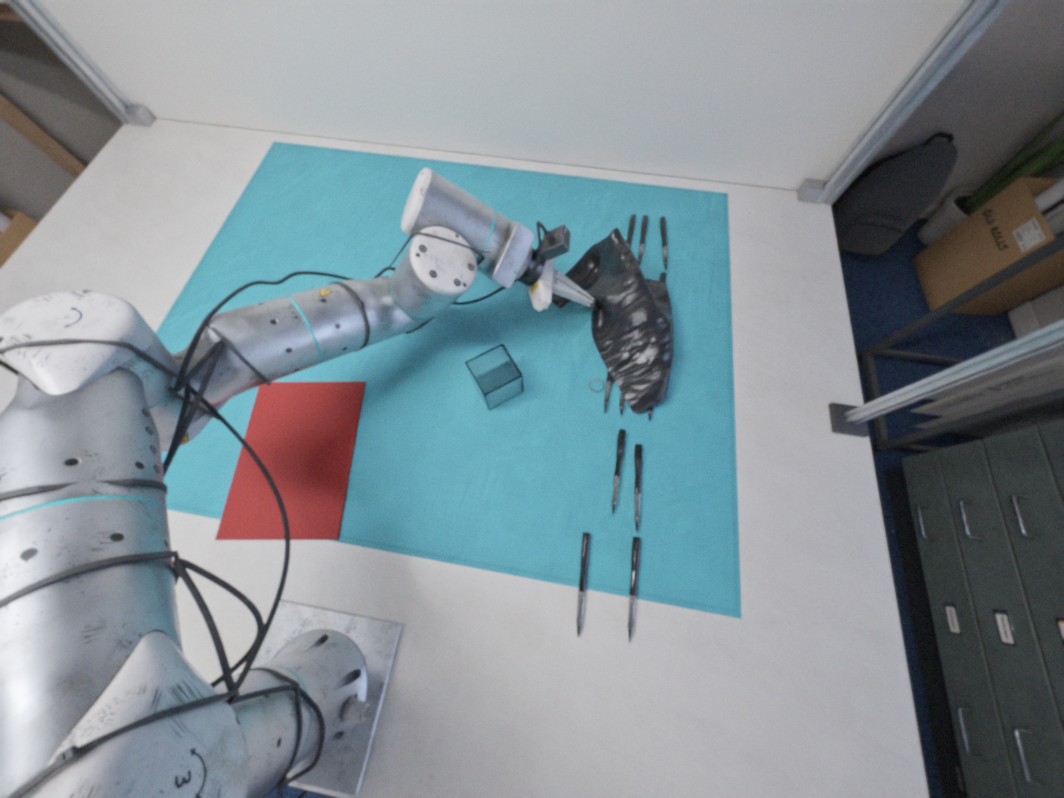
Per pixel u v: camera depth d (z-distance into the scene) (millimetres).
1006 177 1524
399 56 800
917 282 1719
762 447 685
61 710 212
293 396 723
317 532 631
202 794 229
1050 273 1407
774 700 547
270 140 1001
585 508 647
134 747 210
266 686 406
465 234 559
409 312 605
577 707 546
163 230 887
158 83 945
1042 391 1010
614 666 564
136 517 296
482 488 661
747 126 810
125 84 962
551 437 694
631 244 860
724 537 628
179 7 786
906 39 647
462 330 779
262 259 852
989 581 997
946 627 1081
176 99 976
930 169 1453
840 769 518
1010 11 1202
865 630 578
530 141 920
